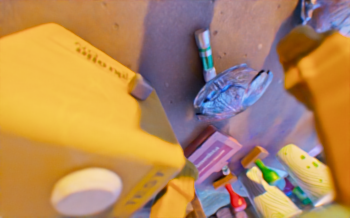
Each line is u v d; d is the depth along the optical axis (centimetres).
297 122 31.1
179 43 14.4
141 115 8.0
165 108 18.2
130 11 11.8
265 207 29.7
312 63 5.7
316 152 45.5
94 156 5.3
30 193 5.3
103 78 8.4
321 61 5.4
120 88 8.9
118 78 9.8
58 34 8.7
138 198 7.7
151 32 13.1
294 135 34.2
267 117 26.5
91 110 5.6
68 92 5.5
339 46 5.1
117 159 5.7
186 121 20.6
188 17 13.4
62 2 10.3
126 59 13.7
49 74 5.6
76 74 6.8
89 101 6.0
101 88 7.4
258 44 17.3
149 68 14.8
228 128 24.6
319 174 29.4
